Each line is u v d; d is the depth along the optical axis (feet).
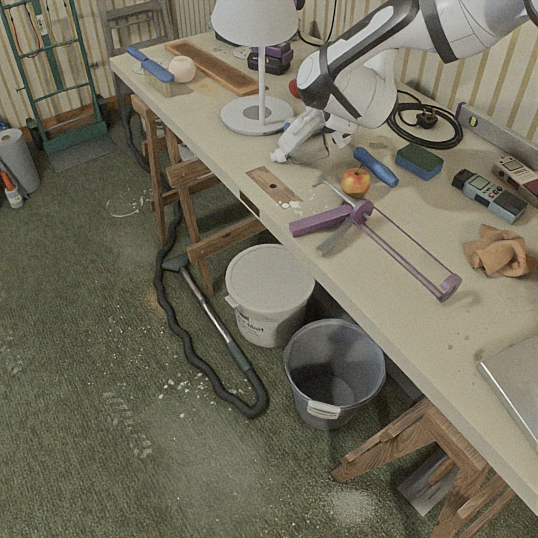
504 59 3.362
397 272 2.616
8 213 6.998
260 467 4.391
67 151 8.138
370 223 2.896
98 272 6.133
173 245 6.475
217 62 4.462
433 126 3.731
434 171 3.183
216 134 3.607
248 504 4.143
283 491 4.228
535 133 3.417
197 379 5.059
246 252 5.219
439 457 4.410
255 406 4.736
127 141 7.470
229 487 4.254
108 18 7.343
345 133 2.953
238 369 5.147
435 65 3.986
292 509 4.109
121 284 5.989
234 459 4.447
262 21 2.904
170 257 6.318
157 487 4.240
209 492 4.219
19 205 7.063
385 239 2.799
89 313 5.665
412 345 2.282
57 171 7.715
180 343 5.378
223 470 4.369
